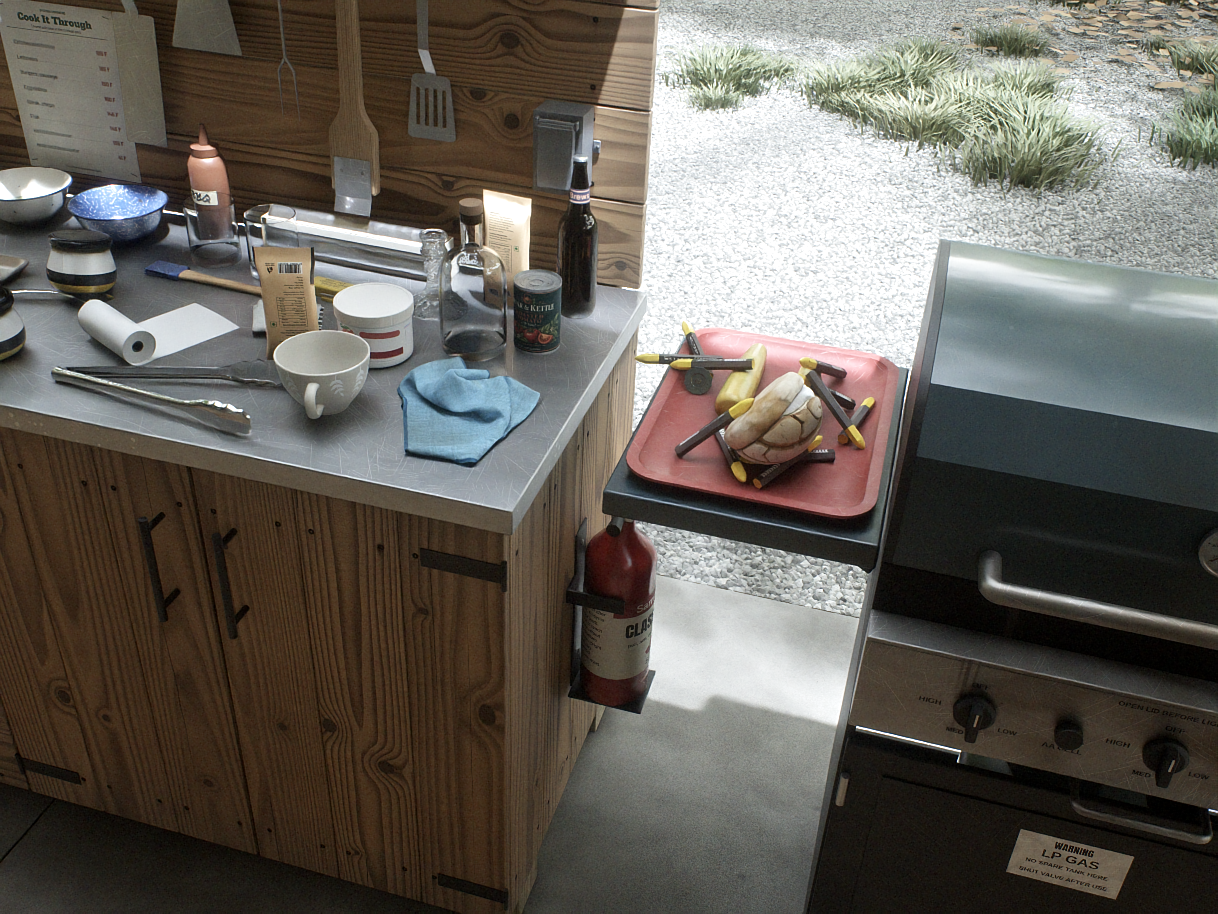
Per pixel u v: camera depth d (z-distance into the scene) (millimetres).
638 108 1717
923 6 7616
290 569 1542
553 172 1728
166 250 1910
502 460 1454
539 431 1513
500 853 1731
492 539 1419
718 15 7162
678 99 5738
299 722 1701
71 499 1587
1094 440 1208
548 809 1955
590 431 1734
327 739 1704
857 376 1664
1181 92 6226
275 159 1926
